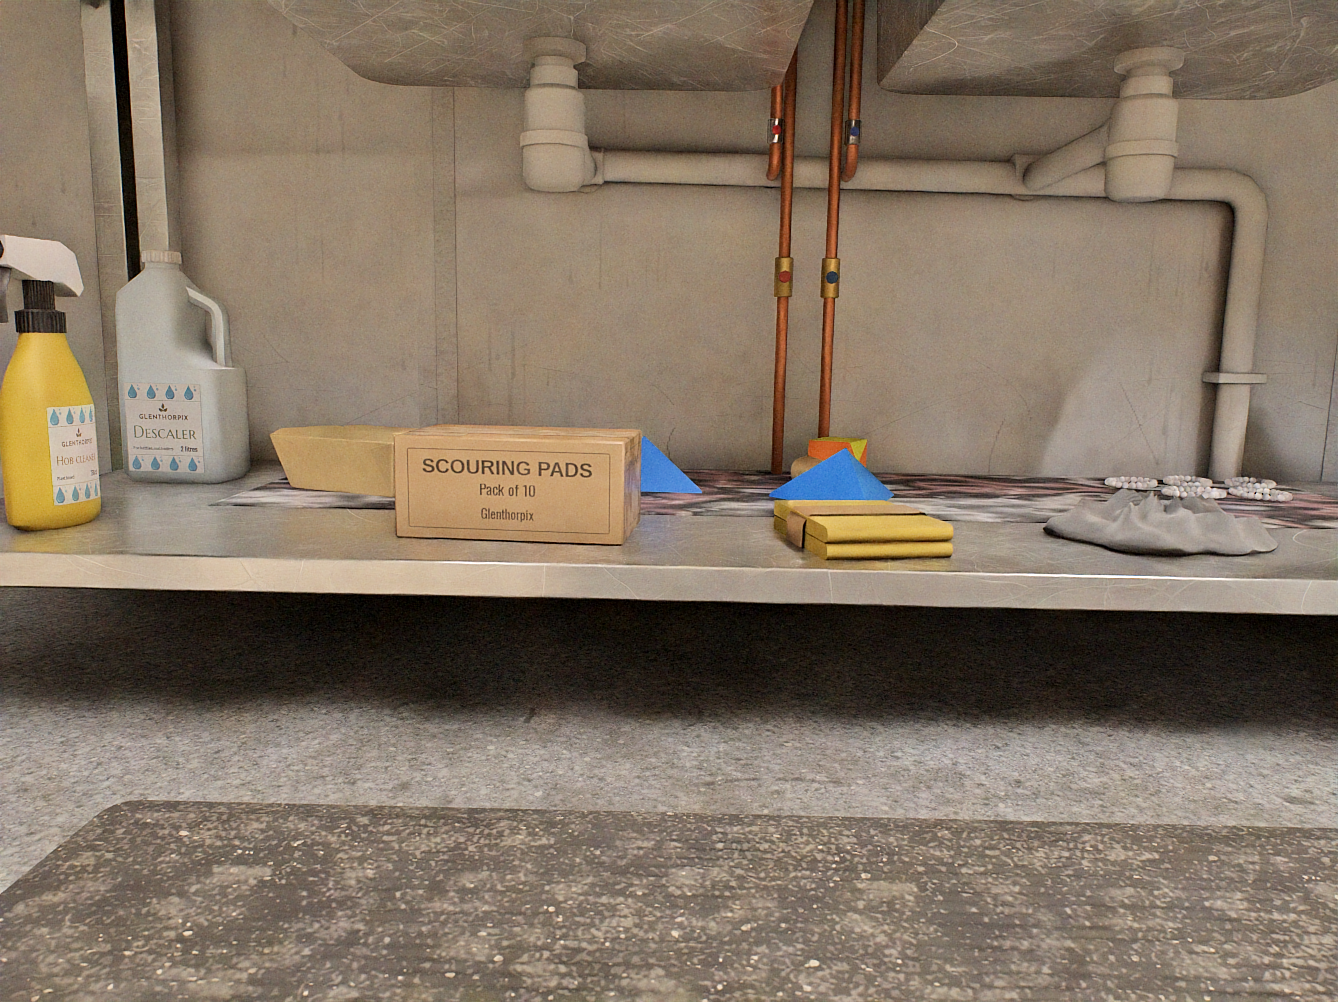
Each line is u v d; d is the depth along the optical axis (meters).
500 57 1.072
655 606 1.362
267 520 0.980
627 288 1.414
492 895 0.642
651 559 0.841
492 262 1.411
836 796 0.806
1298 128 1.369
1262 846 0.724
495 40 1.010
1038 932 0.614
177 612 1.290
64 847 0.699
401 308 1.422
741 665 1.124
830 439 1.295
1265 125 1.369
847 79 1.367
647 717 0.965
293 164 1.393
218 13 1.364
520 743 0.898
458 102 1.378
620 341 1.425
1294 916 0.637
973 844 0.721
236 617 1.272
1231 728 0.966
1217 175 1.339
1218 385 1.402
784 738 0.921
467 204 1.399
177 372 1.176
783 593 0.823
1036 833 0.737
